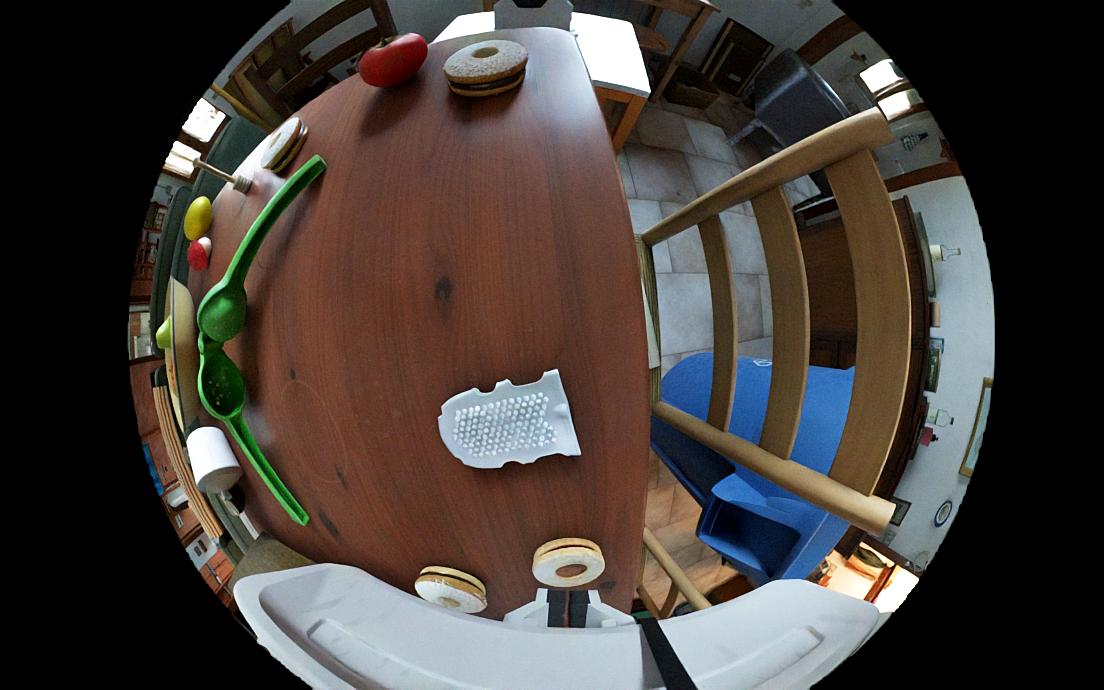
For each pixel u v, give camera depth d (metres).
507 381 0.109
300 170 0.076
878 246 0.069
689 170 0.888
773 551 0.192
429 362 0.113
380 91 0.093
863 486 0.067
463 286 0.113
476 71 0.082
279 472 0.100
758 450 0.208
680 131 0.874
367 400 0.110
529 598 0.128
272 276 0.095
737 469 0.367
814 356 0.735
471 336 0.114
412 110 0.100
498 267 0.114
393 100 0.096
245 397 0.092
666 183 0.880
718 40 0.468
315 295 0.102
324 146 0.092
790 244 0.163
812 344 0.747
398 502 0.114
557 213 0.115
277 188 0.087
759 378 0.484
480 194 0.111
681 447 0.619
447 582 0.101
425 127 0.103
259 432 0.096
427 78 0.097
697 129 0.882
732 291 0.264
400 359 0.111
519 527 0.122
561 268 0.117
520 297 0.116
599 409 0.122
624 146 0.854
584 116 0.112
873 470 0.063
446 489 0.117
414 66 0.080
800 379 0.168
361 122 0.095
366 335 0.108
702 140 0.888
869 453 0.074
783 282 0.185
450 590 0.097
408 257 0.109
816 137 0.079
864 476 0.070
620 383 0.122
